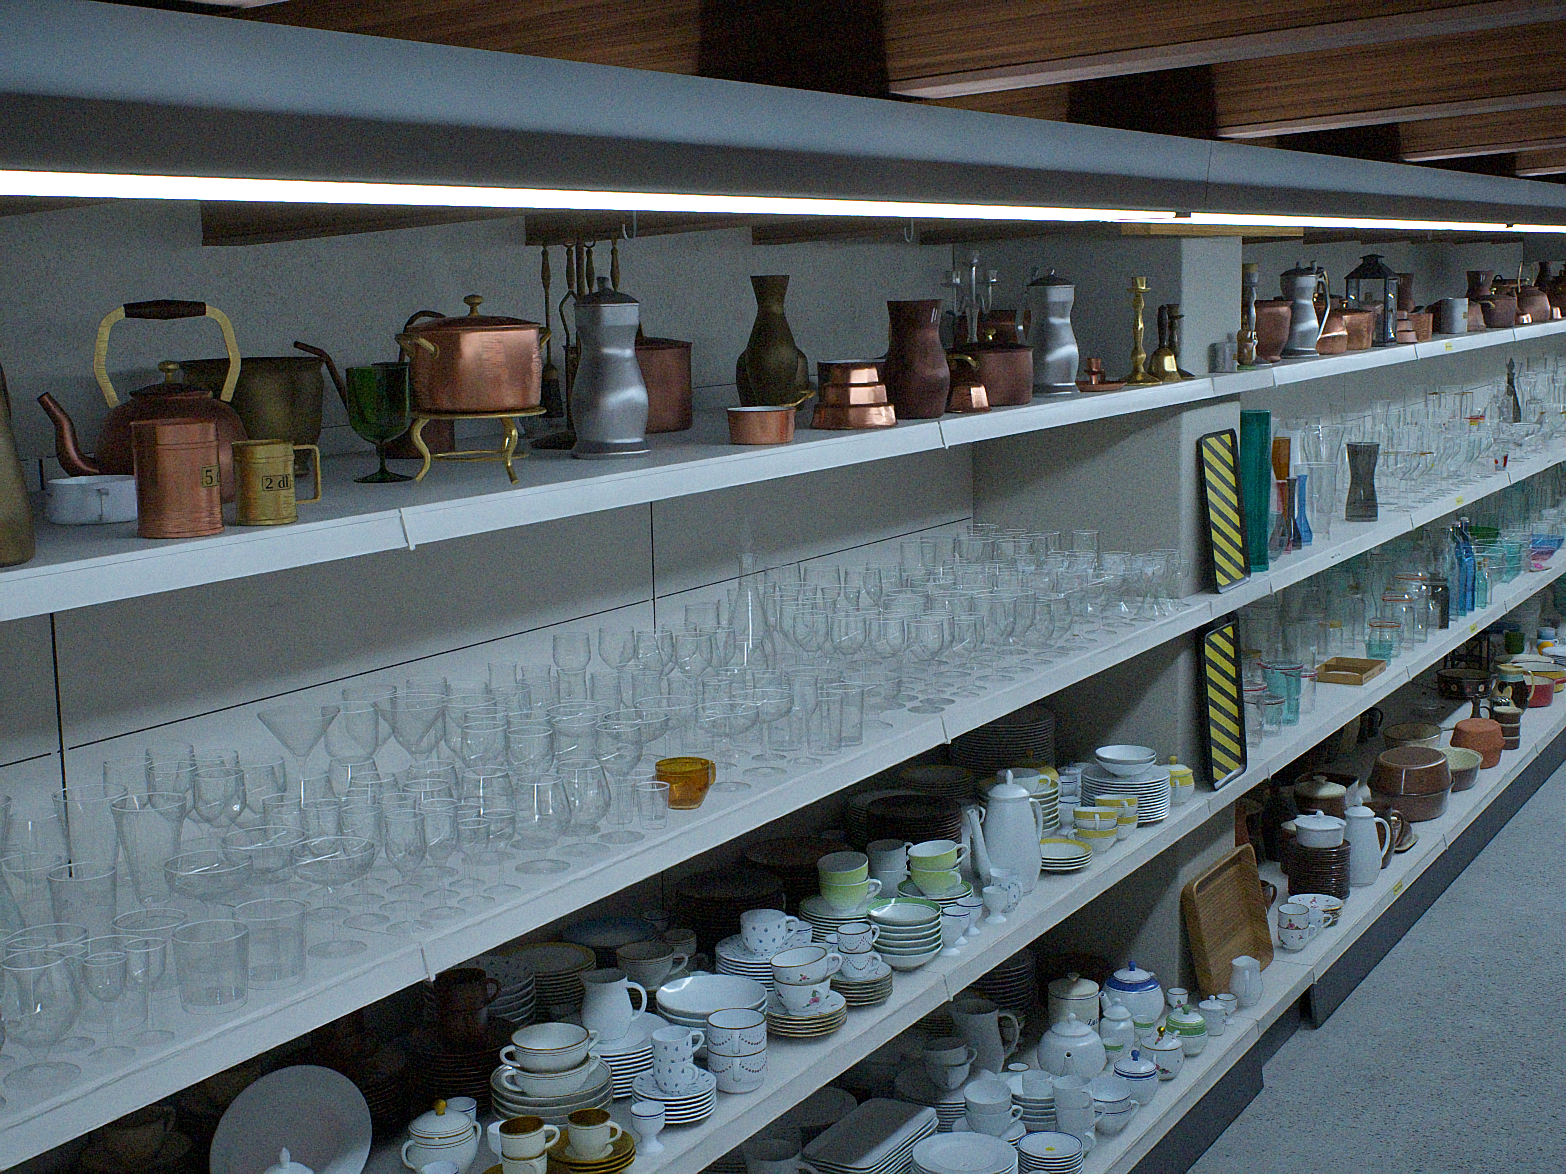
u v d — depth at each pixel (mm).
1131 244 4646
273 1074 2710
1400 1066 4877
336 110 1047
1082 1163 3892
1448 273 8976
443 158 1122
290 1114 2728
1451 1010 5232
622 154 1261
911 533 4656
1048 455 4815
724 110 1350
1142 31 1439
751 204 1443
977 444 4900
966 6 1501
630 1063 3060
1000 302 4822
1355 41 1416
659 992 3245
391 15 1758
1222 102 2147
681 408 3341
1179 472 4664
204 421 2143
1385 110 2065
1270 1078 4821
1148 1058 4391
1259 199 2294
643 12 1635
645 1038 3118
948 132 1627
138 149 942
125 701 2739
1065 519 4816
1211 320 4770
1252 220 2403
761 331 3536
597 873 2684
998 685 3776
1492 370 9579
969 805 4295
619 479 2673
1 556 1892
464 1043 3022
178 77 956
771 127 1402
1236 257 4893
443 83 1112
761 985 3264
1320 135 2816
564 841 2798
